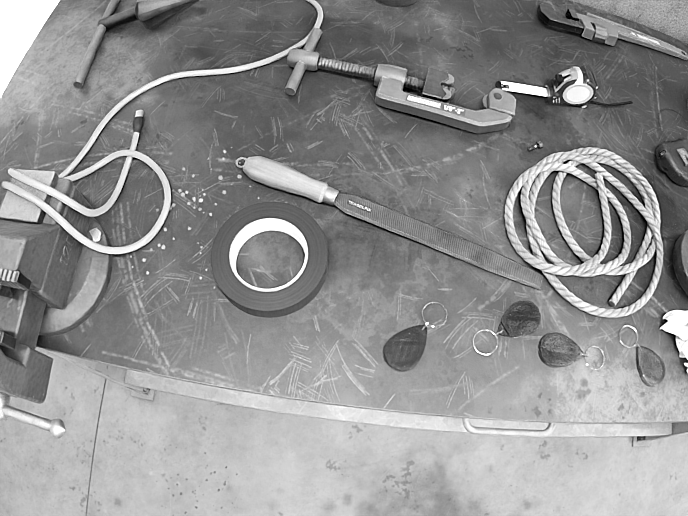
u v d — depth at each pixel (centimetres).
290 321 53.3
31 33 189.5
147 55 67.0
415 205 58.6
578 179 60.9
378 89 61.8
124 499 122.6
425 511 124.7
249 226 54.4
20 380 40.0
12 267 38.7
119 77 65.4
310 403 116.0
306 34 68.6
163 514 121.8
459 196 59.2
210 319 53.1
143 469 126.3
